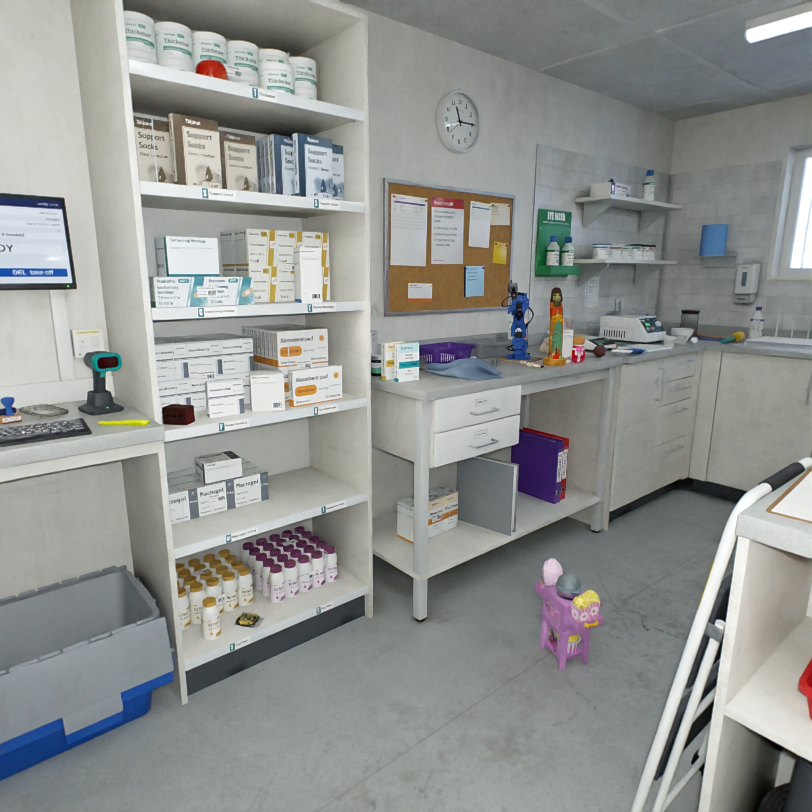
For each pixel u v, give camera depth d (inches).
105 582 75.14
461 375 86.76
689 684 45.88
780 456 123.05
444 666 77.67
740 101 134.93
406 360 84.51
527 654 80.14
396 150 96.55
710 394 132.27
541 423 127.72
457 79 102.27
